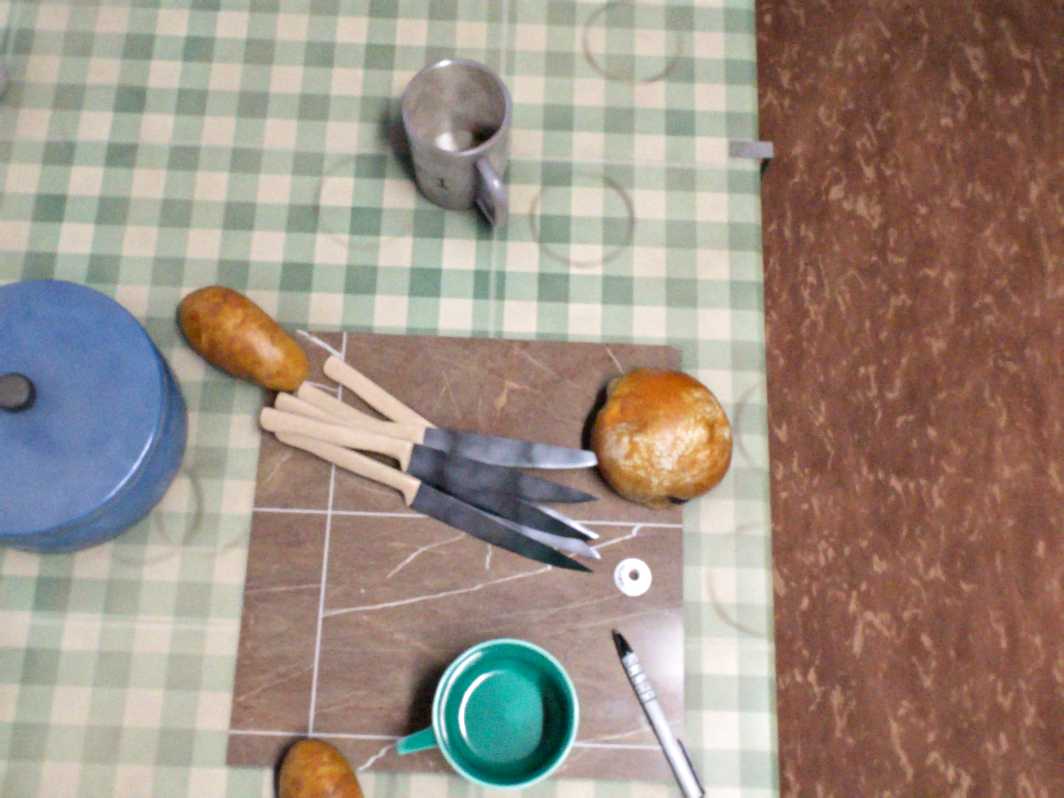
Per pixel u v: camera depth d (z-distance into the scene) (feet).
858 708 5.015
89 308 2.610
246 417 2.806
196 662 2.627
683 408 2.607
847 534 5.248
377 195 2.995
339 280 2.920
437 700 2.373
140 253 2.932
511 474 2.655
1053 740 4.990
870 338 5.541
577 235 2.972
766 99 5.932
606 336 2.889
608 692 2.616
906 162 5.836
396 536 2.715
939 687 5.049
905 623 5.130
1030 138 5.893
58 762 2.556
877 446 5.378
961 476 5.342
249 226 2.961
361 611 2.661
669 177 3.028
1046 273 5.664
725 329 2.901
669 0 3.195
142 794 2.539
